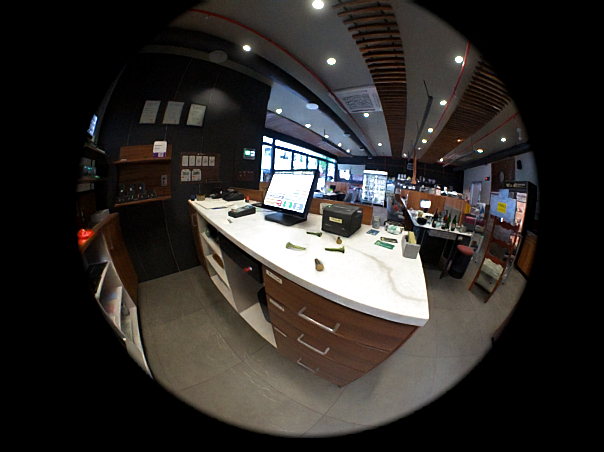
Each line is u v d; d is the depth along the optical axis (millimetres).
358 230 700
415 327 170
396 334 193
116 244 382
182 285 1011
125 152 491
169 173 1035
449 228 1273
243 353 553
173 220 1153
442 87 892
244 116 1677
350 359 271
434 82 899
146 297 572
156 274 906
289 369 491
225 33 490
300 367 514
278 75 1311
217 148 1492
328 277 333
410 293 239
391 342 197
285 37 765
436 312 755
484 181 2454
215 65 975
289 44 893
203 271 1370
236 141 1695
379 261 402
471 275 1014
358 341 252
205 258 1150
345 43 818
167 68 468
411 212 2121
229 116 1490
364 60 1056
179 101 848
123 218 576
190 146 1186
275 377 411
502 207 693
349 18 416
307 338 370
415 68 842
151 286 745
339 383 322
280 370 474
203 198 1286
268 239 541
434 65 599
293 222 721
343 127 3201
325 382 389
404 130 2889
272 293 429
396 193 6456
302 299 344
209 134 1346
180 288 957
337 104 2407
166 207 1065
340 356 294
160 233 1008
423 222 1416
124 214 589
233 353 526
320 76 1581
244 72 1351
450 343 330
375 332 224
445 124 1768
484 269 642
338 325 276
